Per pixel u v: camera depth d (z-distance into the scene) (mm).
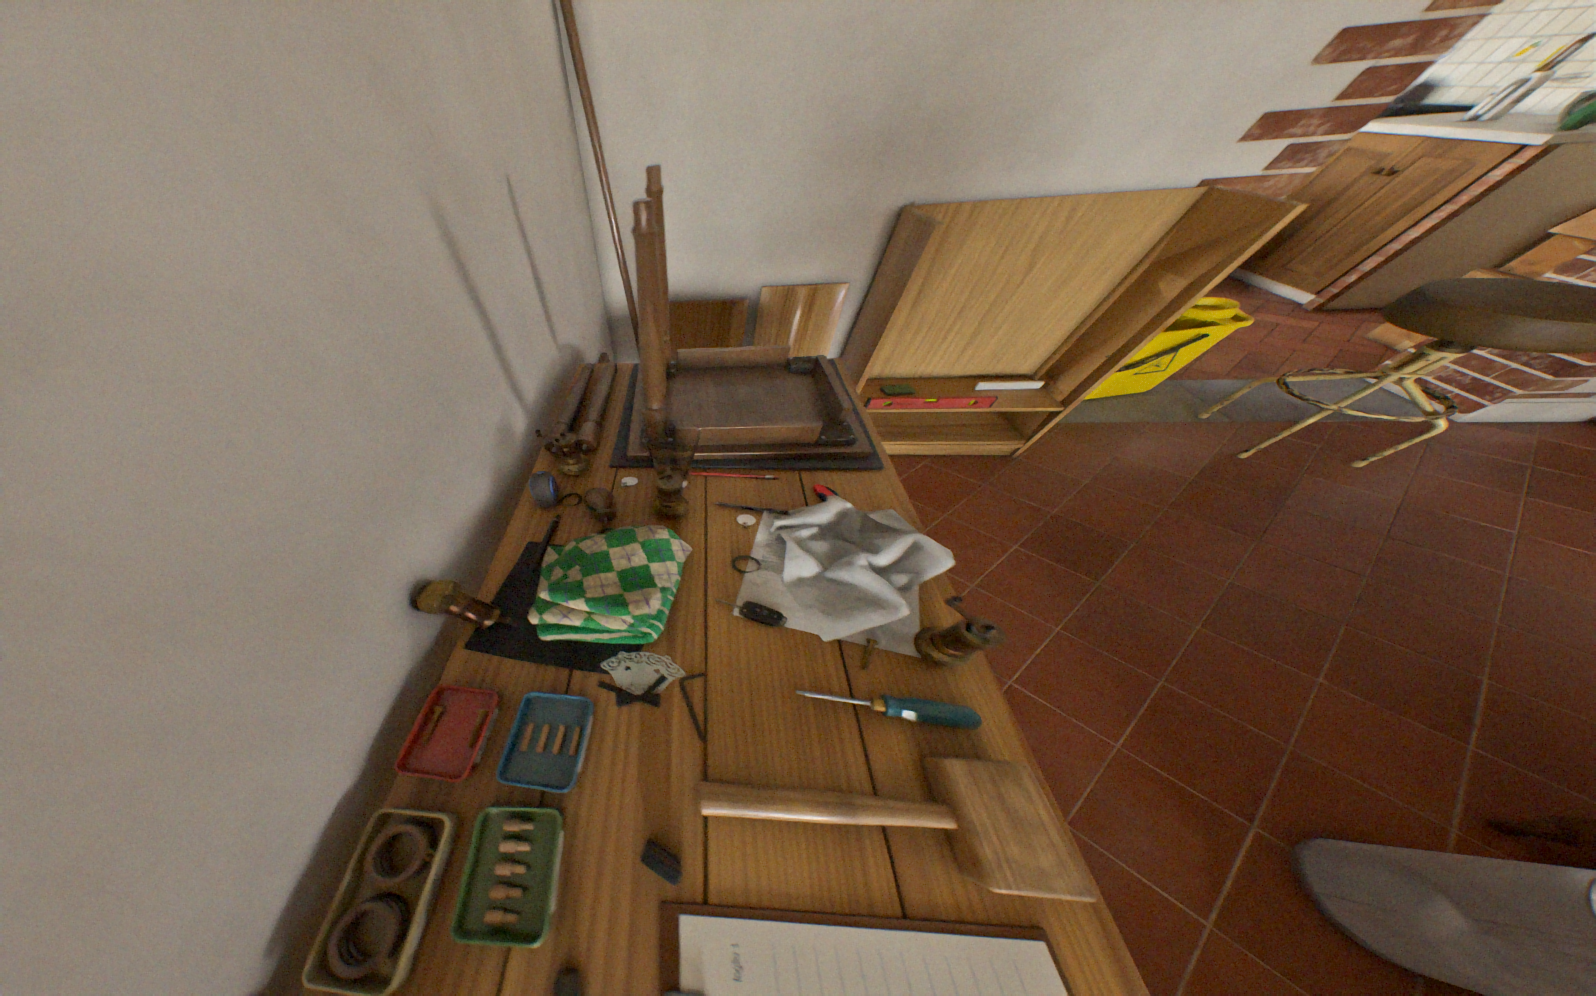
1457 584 1273
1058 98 1026
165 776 284
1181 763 1011
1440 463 1613
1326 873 859
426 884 379
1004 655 1221
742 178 1217
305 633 386
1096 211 1208
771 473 772
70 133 230
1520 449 1633
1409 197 2173
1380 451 1570
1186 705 1097
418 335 526
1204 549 1421
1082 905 358
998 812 365
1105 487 1650
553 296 1017
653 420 757
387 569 488
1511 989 648
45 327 224
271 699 356
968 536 1530
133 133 256
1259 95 996
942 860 385
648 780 445
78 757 243
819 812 392
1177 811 949
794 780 436
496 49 693
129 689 264
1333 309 2507
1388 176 2241
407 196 497
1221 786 975
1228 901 846
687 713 490
